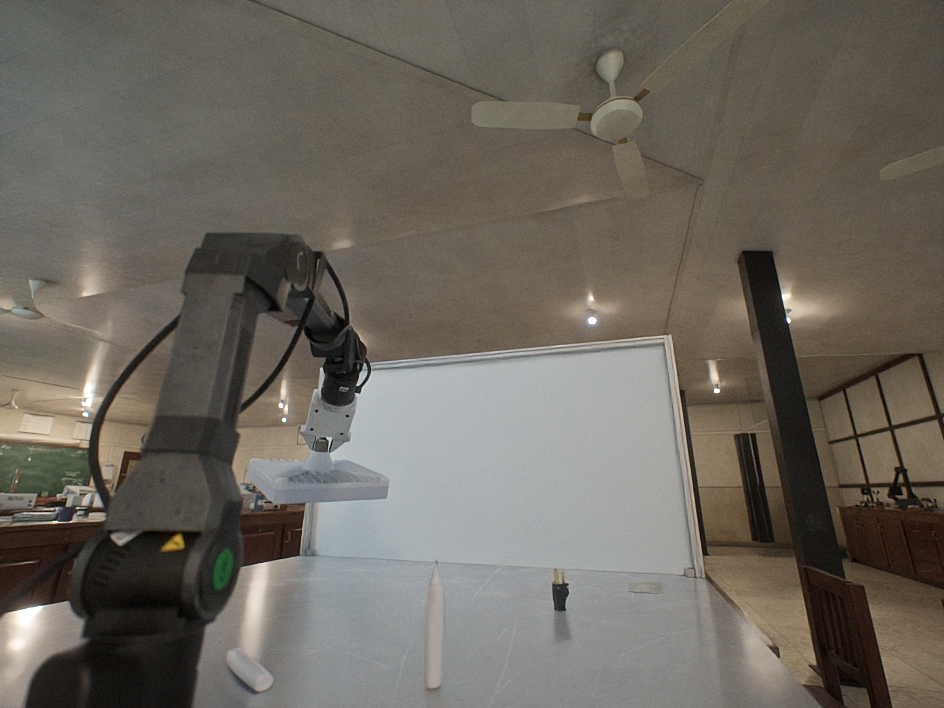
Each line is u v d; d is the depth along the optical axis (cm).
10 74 168.6
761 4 142.5
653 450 113.0
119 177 243.4
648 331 560.5
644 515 109.4
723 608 74.1
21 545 251.0
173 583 28.8
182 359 34.9
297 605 75.4
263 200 279.0
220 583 31.3
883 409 721.0
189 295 36.9
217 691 43.0
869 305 399.1
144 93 182.4
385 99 194.4
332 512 135.8
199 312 36.4
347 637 59.0
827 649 150.9
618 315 509.8
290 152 229.6
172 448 32.1
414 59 174.6
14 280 400.1
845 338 475.6
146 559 29.3
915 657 305.7
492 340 595.4
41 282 402.5
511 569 110.6
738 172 275.4
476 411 130.7
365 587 89.5
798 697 42.1
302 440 1325.5
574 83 200.6
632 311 498.3
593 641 57.7
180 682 28.7
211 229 317.2
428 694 42.5
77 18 147.1
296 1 148.1
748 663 50.4
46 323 538.6
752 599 469.3
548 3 166.5
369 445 138.4
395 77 181.8
